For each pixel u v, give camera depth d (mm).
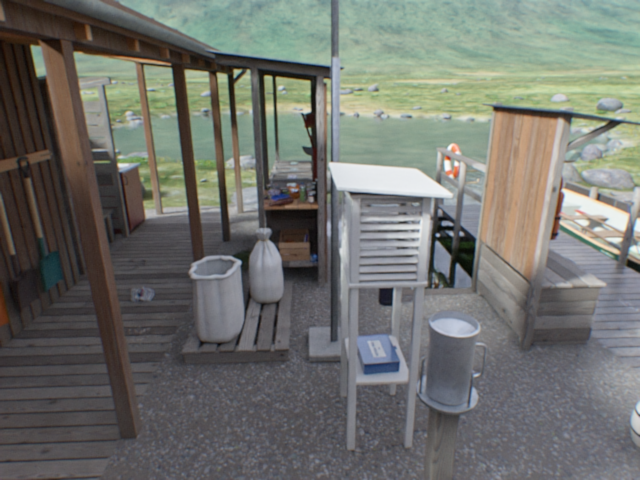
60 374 3033
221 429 2531
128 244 5572
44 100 4067
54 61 1797
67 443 2440
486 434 2487
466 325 1535
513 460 2312
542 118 2945
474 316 3769
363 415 2638
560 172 2811
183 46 3012
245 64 3632
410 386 2253
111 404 2740
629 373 3007
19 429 2543
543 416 2620
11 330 3472
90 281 2133
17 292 3361
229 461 2318
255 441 2449
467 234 6259
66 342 3417
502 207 3566
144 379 2974
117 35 2308
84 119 1949
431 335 1487
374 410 2678
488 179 3824
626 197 7770
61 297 4160
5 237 3416
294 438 2468
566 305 3206
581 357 3188
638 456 2332
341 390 2777
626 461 2301
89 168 1986
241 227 6235
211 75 4989
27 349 3328
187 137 3759
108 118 5322
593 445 2405
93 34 2040
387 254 2006
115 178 5557
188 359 3124
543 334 3282
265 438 2469
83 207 2008
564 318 3243
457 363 1452
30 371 3067
